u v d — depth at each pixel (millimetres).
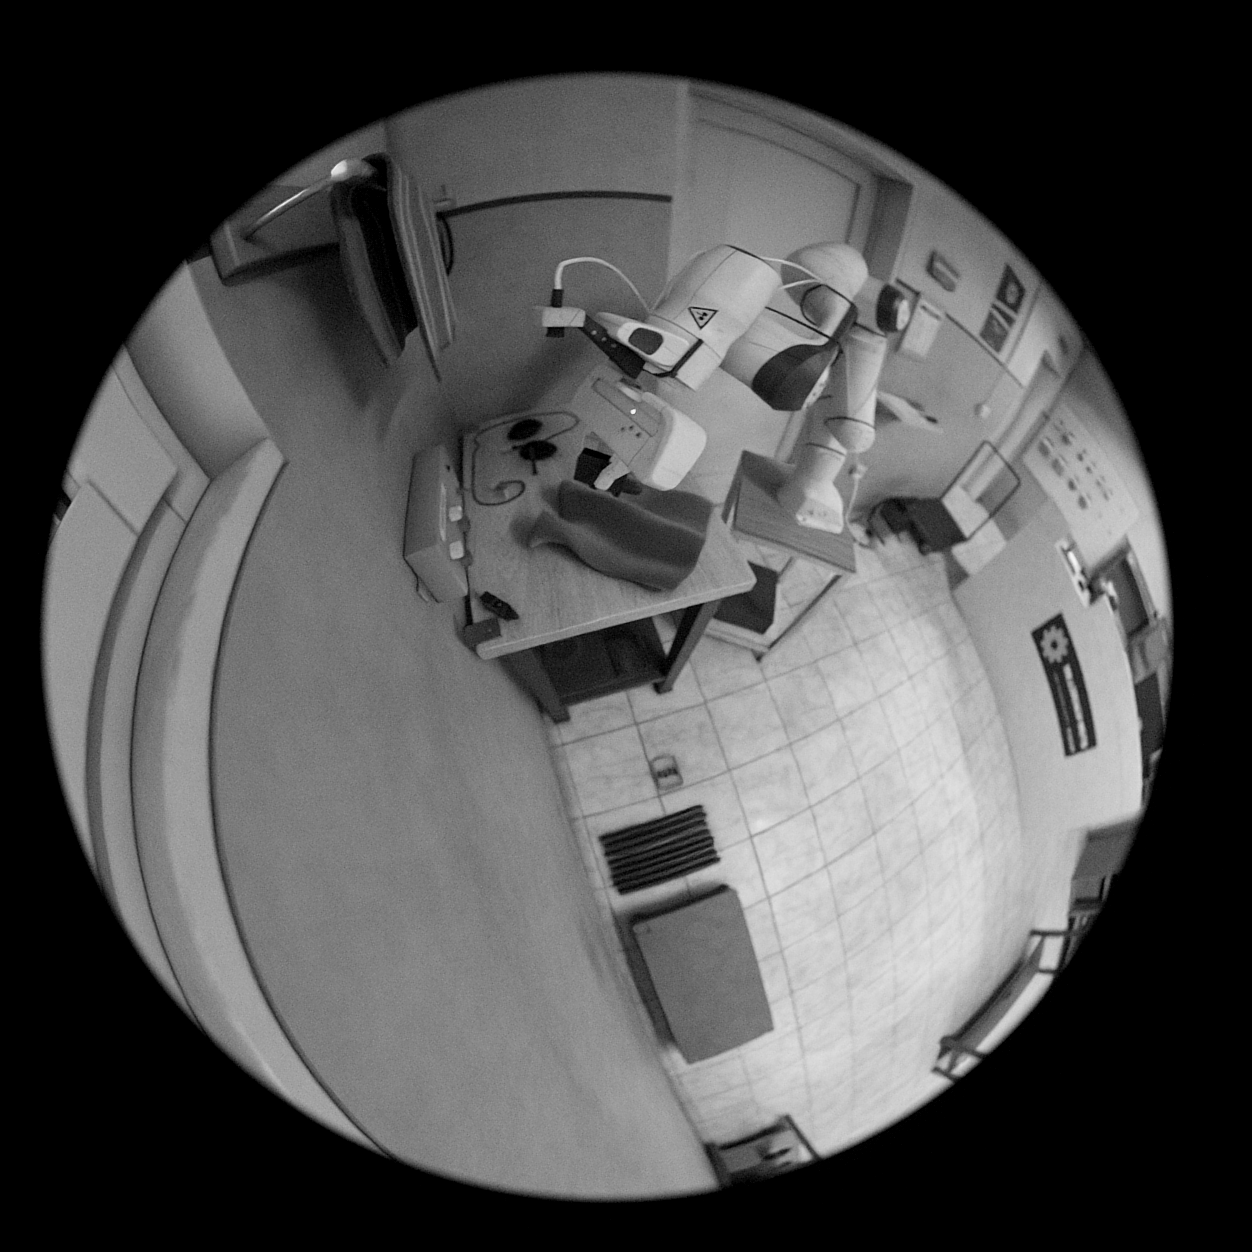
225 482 122
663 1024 807
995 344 511
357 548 274
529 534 638
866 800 1190
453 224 332
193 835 52
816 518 853
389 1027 83
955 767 1191
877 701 1380
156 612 81
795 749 1312
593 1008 444
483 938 261
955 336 599
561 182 289
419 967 150
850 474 1565
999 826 969
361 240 94
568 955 491
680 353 244
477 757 485
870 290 251
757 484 921
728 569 656
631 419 307
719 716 1382
